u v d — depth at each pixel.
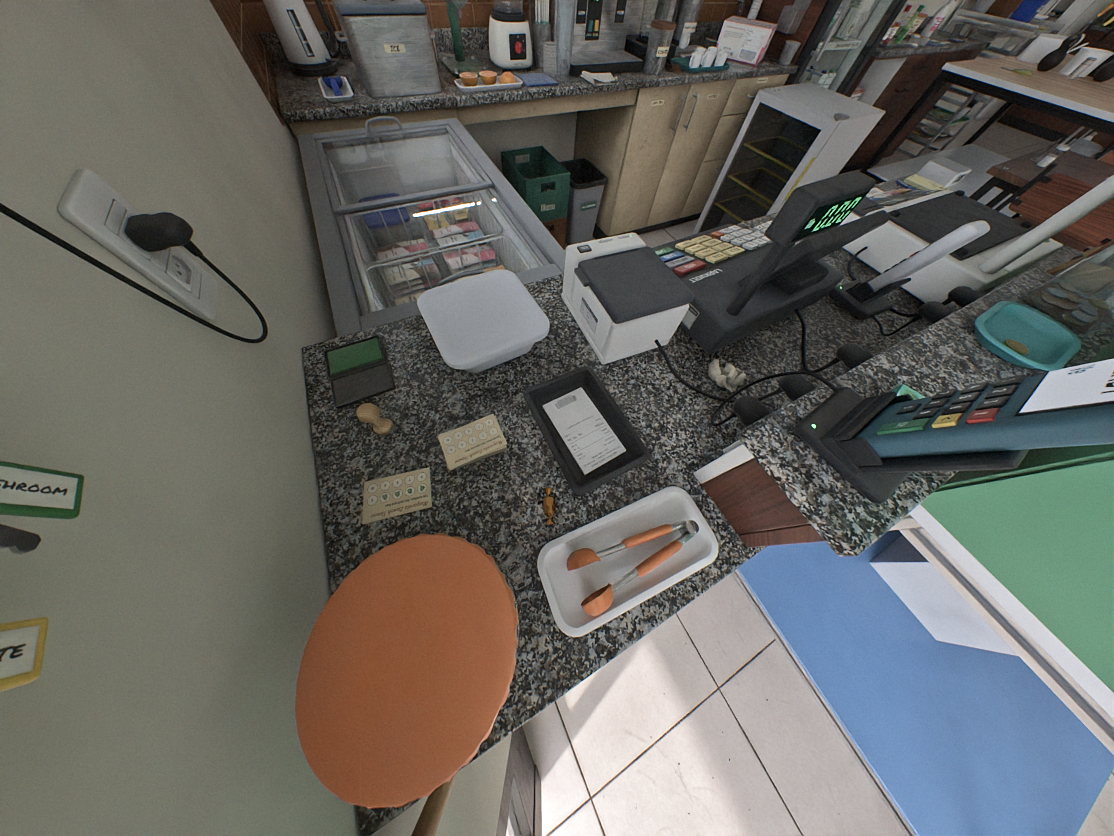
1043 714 0.840
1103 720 0.393
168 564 0.200
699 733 0.947
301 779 0.226
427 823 0.282
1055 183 1.353
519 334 0.449
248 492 0.284
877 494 0.260
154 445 0.221
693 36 1.872
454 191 0.897
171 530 0.209
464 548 0.215
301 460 0.381
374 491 0.386
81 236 0.231
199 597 0.209
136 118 0.342
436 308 0.466
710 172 2.080
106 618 0.162
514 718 0.289
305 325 0.554
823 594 0.958
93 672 0.151
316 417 0.434
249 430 0.317
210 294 0.331
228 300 0.369
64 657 0.144
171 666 0.180
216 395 0.294
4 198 0.194
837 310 0.623
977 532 0.418
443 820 0.366
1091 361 0.608
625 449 0.428
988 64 2.173
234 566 0.242
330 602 0.195
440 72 1.289
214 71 0.623
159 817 0.152
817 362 0.546
